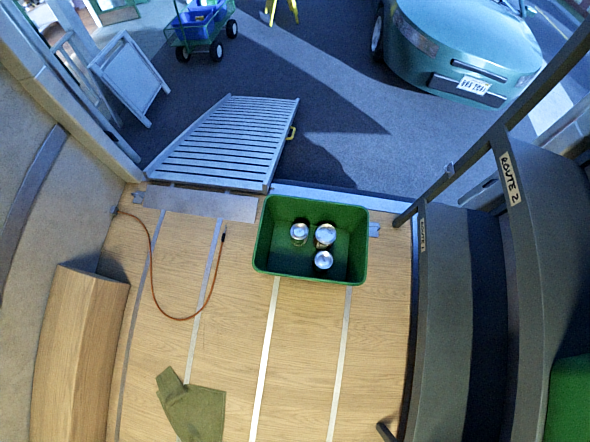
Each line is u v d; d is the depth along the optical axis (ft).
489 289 2.281
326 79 7.336
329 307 3.103
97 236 3.227
